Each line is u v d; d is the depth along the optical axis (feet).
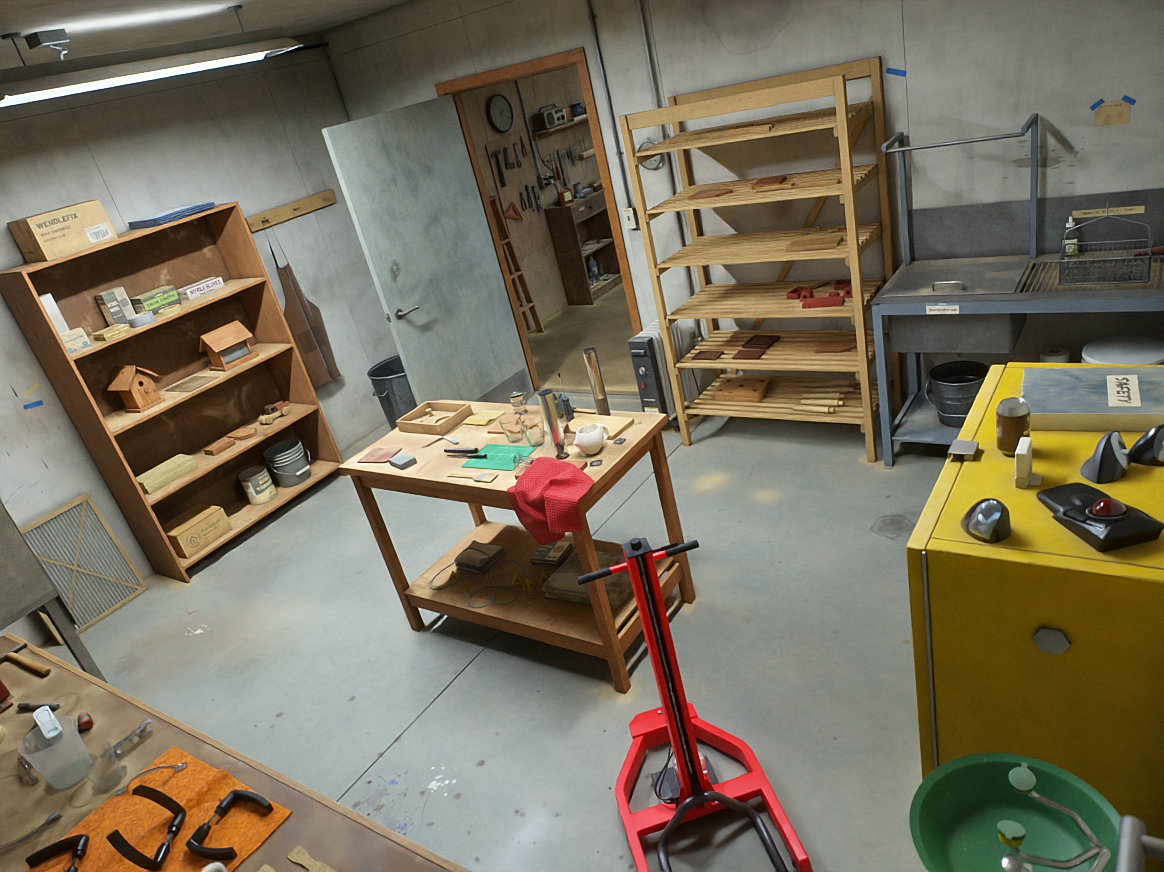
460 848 8.463
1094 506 4.995
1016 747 5.638
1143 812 5.333
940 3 11.316
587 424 9.538
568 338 22.582
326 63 17.834
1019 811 4.361
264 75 16.680
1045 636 5.078
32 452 13.761
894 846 7.424
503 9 15.008
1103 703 5.111
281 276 17.126
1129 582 4.653
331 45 17.662
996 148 11.786
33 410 13.727
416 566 13.646
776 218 14.083
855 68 12.192
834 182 12.014
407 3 16.085
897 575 10.714
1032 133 11.243
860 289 12.039
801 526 12.180
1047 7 10.700
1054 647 5.080
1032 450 5.990
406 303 16.073
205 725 11.182
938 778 4.422
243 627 13.175
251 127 16.526
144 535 14.936
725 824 8.014
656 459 10.205
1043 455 5.901
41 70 9.179
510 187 22.884
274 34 11.446
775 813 7.678
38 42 9.368
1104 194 11.325
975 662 5.486
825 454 13.886
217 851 5.183
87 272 14.234
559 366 20.738
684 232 15.179
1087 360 11.194
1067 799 4.227
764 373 15.695
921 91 11.958
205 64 11.256
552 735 9.575
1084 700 5.174
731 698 9.459
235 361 15.635
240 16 12.218
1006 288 11.176
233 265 16.121
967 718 5.749
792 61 12.725
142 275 14.990
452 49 16.028
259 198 16.781
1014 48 11.104
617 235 15.960
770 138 13.482
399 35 16.558
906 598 10.288
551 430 9.378
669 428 16.133
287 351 16.538
